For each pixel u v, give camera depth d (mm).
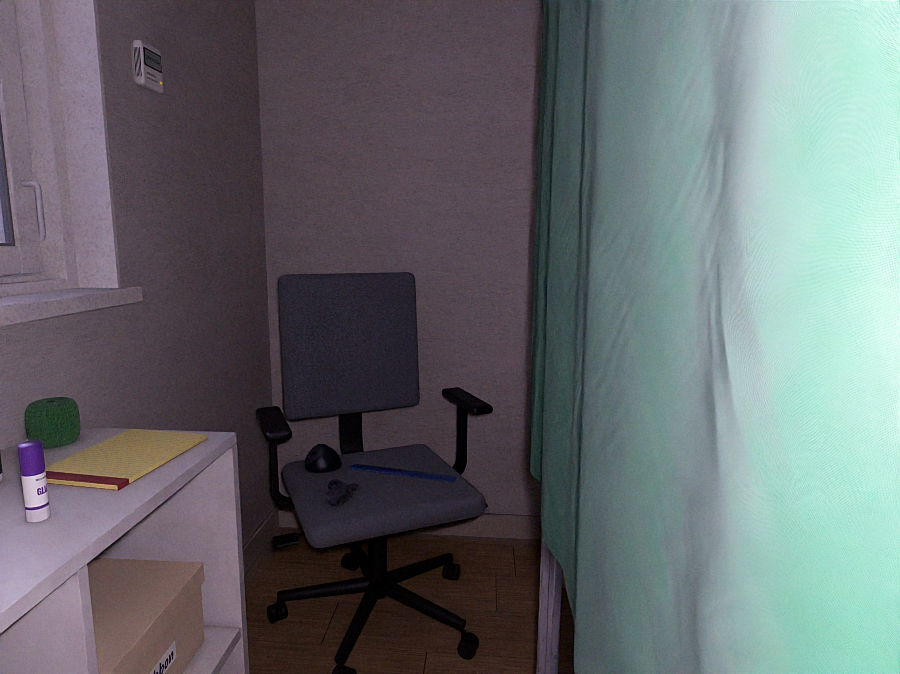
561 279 582
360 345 1773
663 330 250
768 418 129
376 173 1979
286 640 1597
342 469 1657
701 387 198
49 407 930
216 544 1041
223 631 1055
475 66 1895
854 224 104
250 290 1931
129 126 1269
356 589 1655
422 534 2169
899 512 95
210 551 1045
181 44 1474
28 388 1004
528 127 1912
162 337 1414
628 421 295
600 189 362
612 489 324
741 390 144
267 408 1561
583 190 455
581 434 425
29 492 690
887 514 98
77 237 1230
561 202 590
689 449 214
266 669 1490
